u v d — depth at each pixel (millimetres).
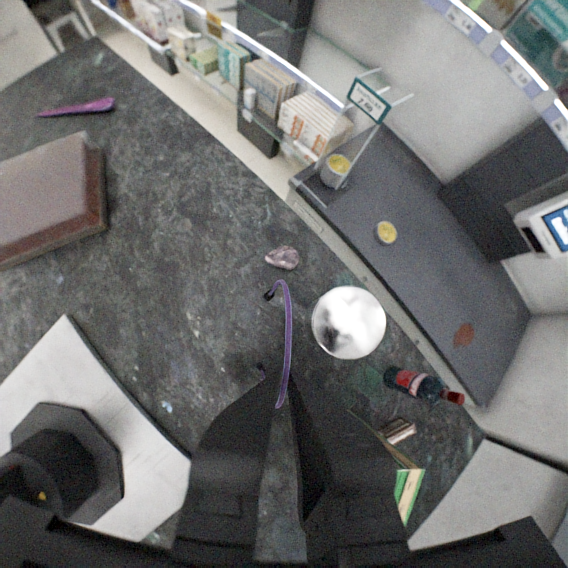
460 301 596
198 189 372
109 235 334
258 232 377
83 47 383
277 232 382
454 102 461
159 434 286
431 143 600
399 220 598
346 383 361
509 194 456
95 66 379
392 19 403
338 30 512
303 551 297
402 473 167
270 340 353
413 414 371
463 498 439
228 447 55
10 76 904
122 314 320
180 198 364
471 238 641
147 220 349
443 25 345
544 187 373
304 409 85
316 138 722
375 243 572
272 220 384
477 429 390
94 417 271
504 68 220
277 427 332
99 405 276
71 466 213
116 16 800
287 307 125
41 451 196
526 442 404
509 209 477
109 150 355
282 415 337
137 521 252
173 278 343
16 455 176
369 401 362
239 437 60
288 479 320
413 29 392
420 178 643
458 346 572
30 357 264
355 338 259
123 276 329
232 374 335
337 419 76
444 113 503
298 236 387
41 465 182
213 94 1211
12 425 239
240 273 361
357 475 51
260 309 358
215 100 1251
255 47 509
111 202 342
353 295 263
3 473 155
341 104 496
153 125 378
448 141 554
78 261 318
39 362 266
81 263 319
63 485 188
